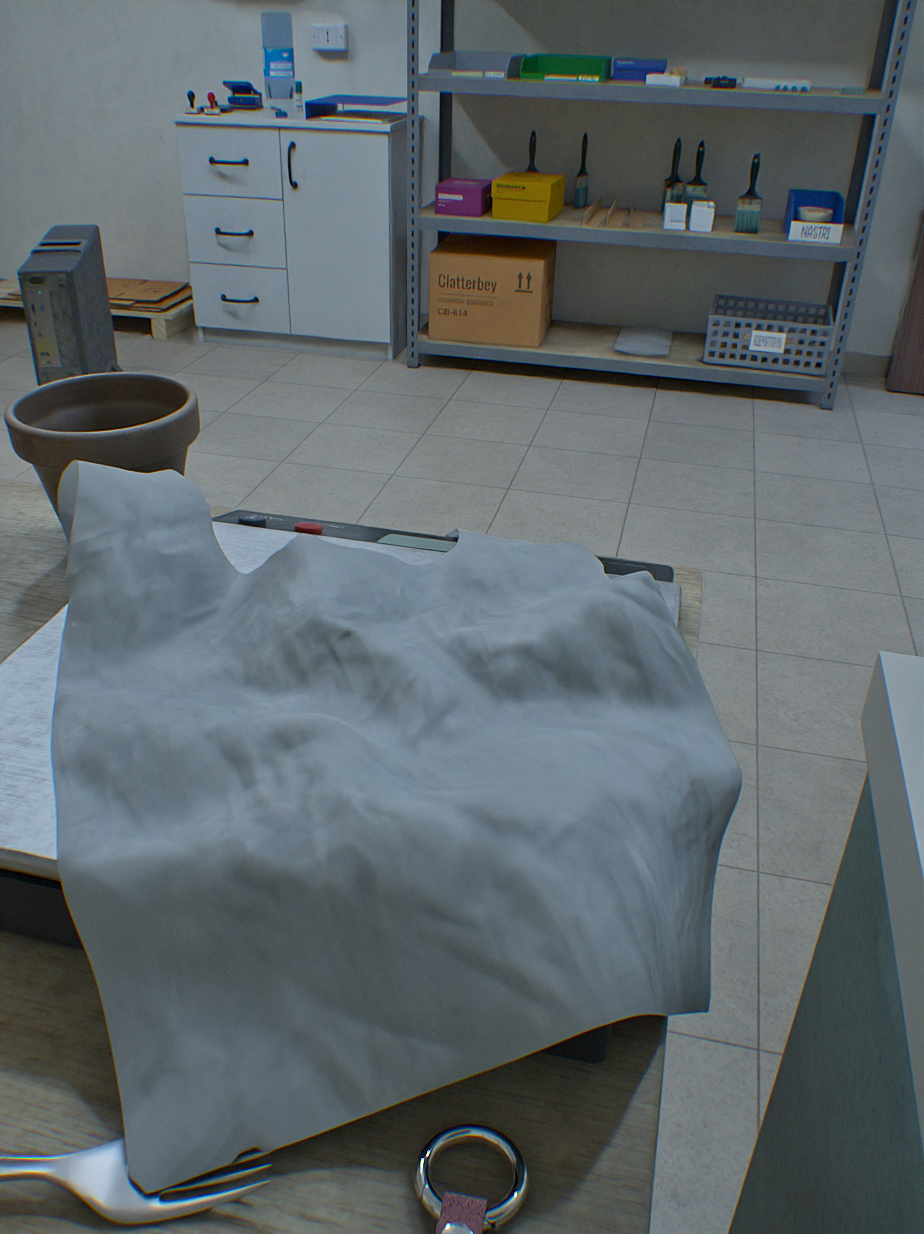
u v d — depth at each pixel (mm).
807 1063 513
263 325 3825
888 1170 349
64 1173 311
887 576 2451
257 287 3756
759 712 1968
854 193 3506
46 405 658
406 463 2971
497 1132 329
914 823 379
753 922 1516
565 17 3452
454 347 3655
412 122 3309
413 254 3522
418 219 3462
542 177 3481
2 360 3717
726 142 3527
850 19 3263
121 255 4259
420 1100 345
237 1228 306
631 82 3254
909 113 3354
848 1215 391
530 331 3611
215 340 3936
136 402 685
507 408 3388
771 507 2772
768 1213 553
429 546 618
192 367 3685
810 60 3346
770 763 1836
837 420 3371
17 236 4326
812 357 3409
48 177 4163
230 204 3625
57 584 637
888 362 3754
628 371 3551
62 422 668
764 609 2303
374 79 3692
